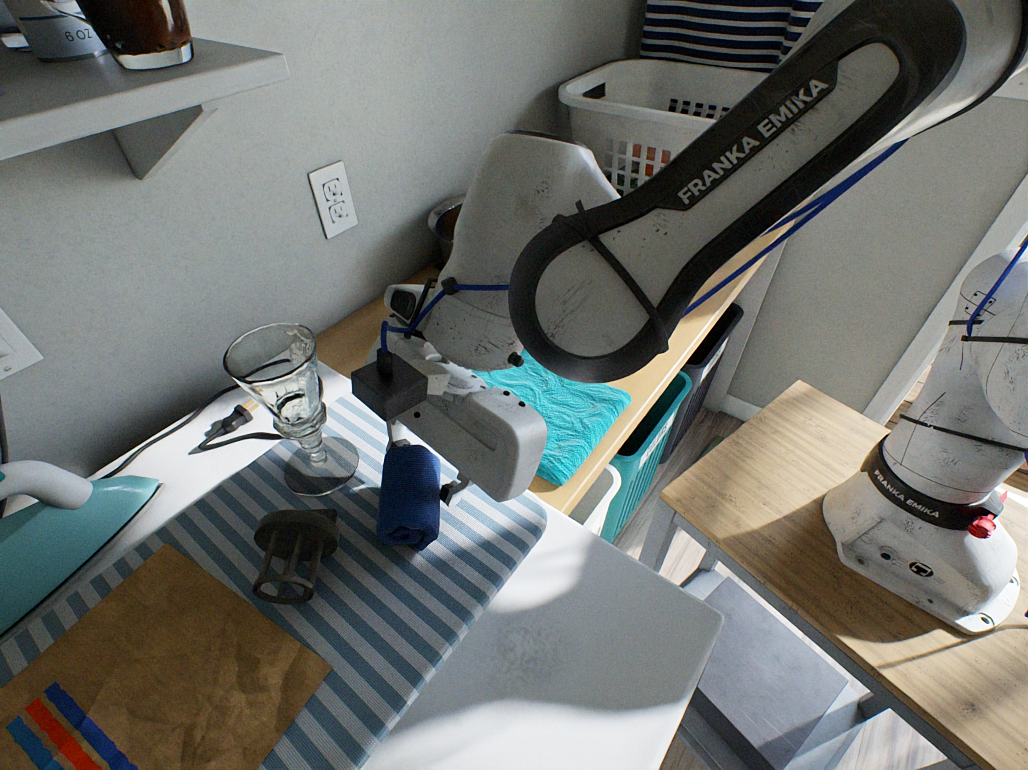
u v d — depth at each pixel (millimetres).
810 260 1485
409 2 832
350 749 363
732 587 1240
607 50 1343
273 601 425
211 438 673
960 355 543
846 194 1338
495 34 1009
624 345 281
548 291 281
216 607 438
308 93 763
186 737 371
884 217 1315
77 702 389
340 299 975
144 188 647
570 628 493
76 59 434
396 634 419
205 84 393
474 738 432
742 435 843
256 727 373
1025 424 432
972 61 248
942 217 1242
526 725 437
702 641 481
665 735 429
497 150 360
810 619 637
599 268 271
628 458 1222
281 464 548
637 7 1372
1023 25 248
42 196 573
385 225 988
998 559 599
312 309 933
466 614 428
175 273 719
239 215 756
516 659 475
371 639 416
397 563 463
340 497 515
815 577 668
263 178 762
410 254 1075
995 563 597
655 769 414
